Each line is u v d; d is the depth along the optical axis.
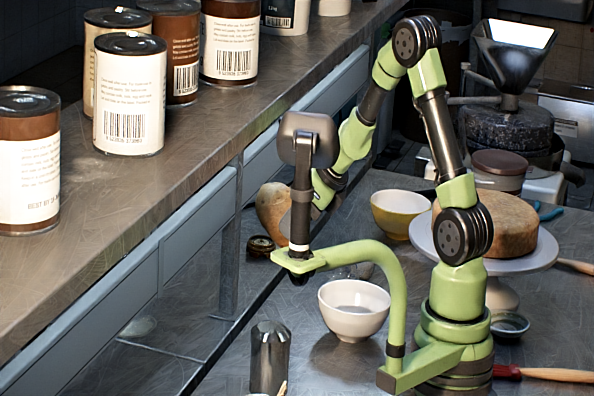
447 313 2.043
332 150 1.774
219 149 1.794
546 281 2.714
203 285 2.566
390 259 1.871
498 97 3.375
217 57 2.036
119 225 1.514
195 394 2.174
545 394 2.267
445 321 2.041
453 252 2.025
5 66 7.248
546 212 3.083
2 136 1.430
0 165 1.439
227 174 2.338
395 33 2.062
